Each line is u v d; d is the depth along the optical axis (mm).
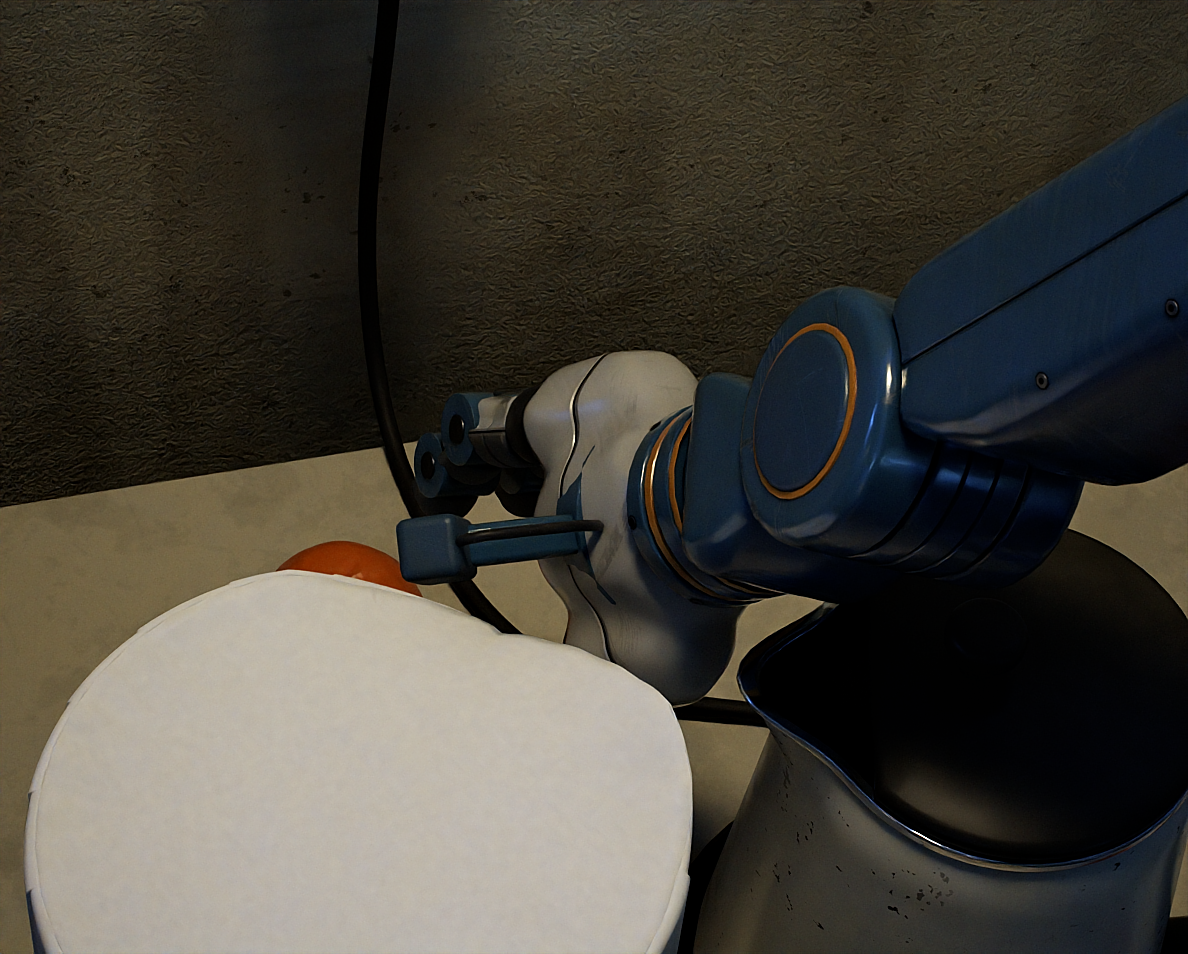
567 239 1179
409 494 1119
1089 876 809
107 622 1081
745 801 897
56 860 724
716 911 930
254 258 1140
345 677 768
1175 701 824
